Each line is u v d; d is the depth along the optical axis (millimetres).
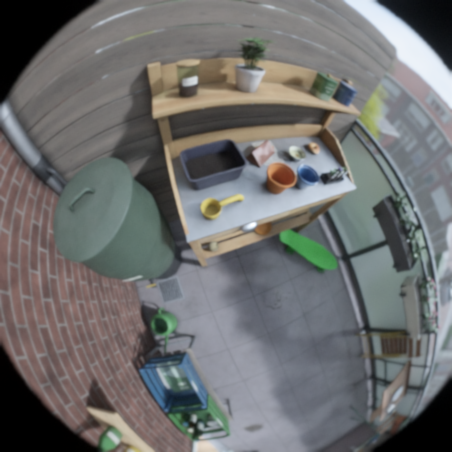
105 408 218
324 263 1523
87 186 470
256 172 834
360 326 1405
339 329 1389
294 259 1631
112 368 490
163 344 1138
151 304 1315
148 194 712
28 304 188
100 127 471
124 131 564
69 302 454
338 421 778
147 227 634
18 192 226
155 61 343
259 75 416
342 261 1674
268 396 1061
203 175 772
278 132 905
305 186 773
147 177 910
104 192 472
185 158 745
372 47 289
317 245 1584
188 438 452
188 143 767
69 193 451
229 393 1056
